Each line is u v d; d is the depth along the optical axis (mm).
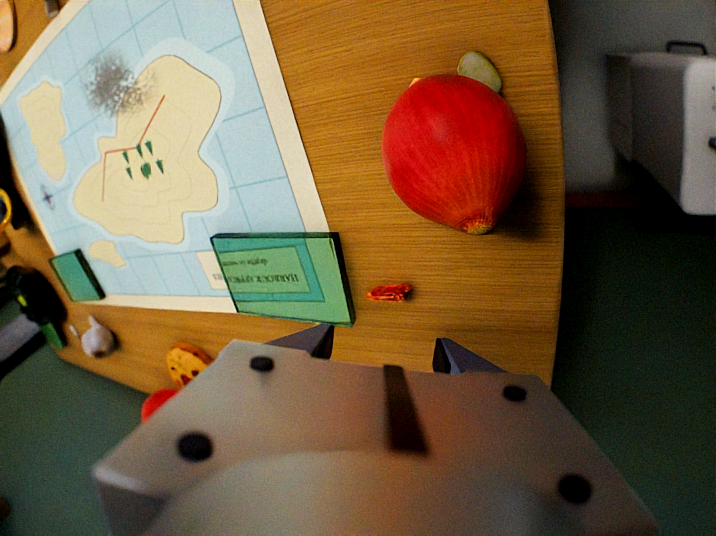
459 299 265
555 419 74
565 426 71
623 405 387
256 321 366
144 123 293
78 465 491
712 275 518
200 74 249
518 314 251
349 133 234
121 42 259
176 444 54
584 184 934
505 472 56
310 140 246
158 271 392
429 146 149
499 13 165
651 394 383
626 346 466
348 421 71
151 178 323
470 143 143
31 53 306
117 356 582
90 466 488
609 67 726
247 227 307
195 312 403
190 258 357
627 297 553
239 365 91
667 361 414
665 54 454
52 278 553
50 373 762
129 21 245
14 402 676
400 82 205
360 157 239
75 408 627
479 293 256
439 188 155
